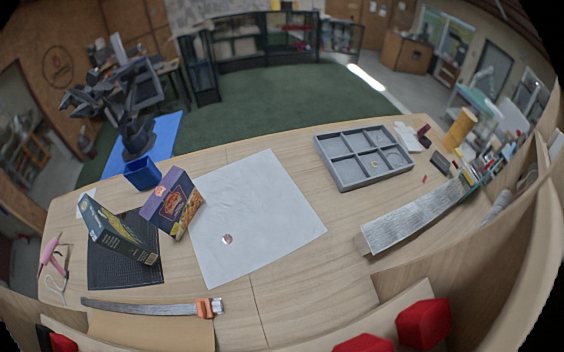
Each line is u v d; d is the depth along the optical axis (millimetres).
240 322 289
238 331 277
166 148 726
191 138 1945
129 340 212
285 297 320
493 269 65
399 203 426
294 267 357
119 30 2253
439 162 485
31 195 1537
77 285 279
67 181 1688
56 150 2275
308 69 2954
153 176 457
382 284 280
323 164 515
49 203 1446
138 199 466
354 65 3211
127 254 270
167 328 266
